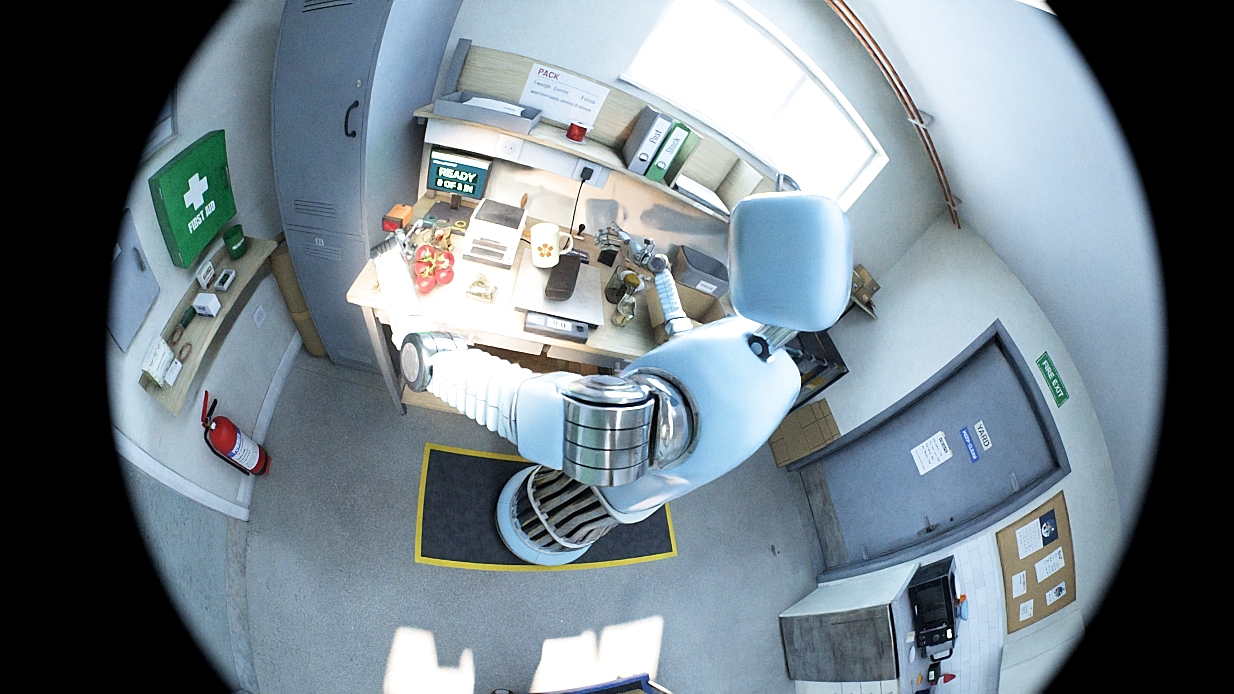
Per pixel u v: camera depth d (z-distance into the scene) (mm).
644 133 833
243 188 325
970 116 415
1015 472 720
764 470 2218
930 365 1416
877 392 1772
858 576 1426
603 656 948
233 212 285
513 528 1021
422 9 312
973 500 954
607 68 790
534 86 777
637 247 968
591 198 1231
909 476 1471
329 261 694
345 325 939
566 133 913
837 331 2186
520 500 944
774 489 2138
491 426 315
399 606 694
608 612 1122
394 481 1031
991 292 1007
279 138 294
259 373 655
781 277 233
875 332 1862
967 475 1059
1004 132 293
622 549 1377
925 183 1164
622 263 1331
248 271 402
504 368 346
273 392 765
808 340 2034
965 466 1093
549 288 893
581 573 1209
